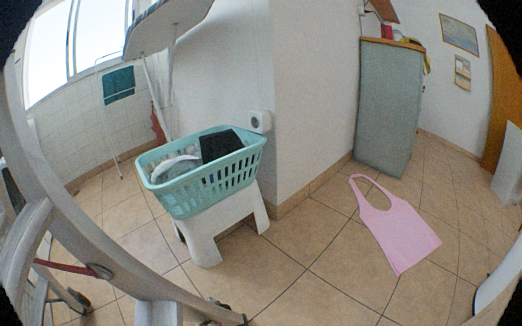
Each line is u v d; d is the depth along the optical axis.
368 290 0.466
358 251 0.612
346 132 1.022
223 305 0.427
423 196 0.808
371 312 0.395
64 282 0.389
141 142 1.567
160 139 1.589
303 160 0.776
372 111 0.954
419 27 1.034
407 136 0.834
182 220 0.537
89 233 0.150
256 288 0.536
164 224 0.794
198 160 0.611
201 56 0.722
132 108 1.371
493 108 0.566
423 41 1.118
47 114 0.694
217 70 0.681
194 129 1.091
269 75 0.509
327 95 0.734
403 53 0.619
